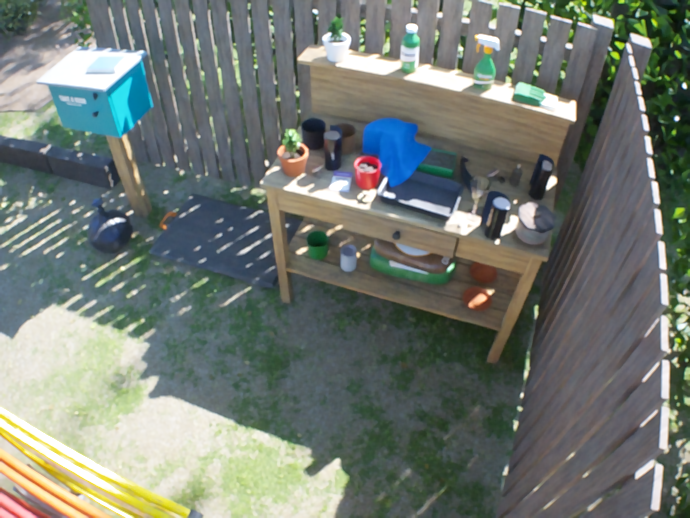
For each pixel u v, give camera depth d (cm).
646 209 129.8
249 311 283.1
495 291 255.0
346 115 247.5
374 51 238.5
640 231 132.4
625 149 164.7
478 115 222.6
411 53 202.3
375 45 235.9
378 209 211.3
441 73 210.7
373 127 221.3
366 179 213.9
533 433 196.8
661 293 105.3
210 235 313.9
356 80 230.9
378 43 234.5
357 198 215.2
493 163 230.3
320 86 239.8
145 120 325.0
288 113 284.0
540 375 219.3
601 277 165.6
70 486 199.8
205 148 326.5
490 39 187.4
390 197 209.2
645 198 132.5
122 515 193.7
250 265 299.4
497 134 226.1
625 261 142.1
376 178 215.7
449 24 215.2
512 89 204.7
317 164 228.6
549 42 203.8
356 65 213.7
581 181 238.2
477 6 204.0
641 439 92.8
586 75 209.8
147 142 340.4
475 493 220.8
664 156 267.1
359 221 218.2
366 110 241.5
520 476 192.9
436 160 224.3
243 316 280.9
